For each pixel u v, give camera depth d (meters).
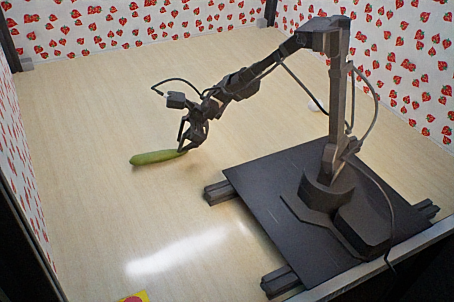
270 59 0.791
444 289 1.644
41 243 0.723
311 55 1.603
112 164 1.057
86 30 1.434
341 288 0.830
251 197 0.934
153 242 0.876
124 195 0.976
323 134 1.208
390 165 1.116
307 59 1.574
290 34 1.704
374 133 1.227
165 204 0.961
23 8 1.286
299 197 0.930
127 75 1.406
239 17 1.722
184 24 1.613
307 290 0.763
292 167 1.021
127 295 0.778
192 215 0.940
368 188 0.978
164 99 1.304
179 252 0.860
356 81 1.429
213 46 1.615
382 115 1.304
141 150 1.106
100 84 1.352
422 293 1.625
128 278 0.806
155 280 0.806
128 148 1.109
